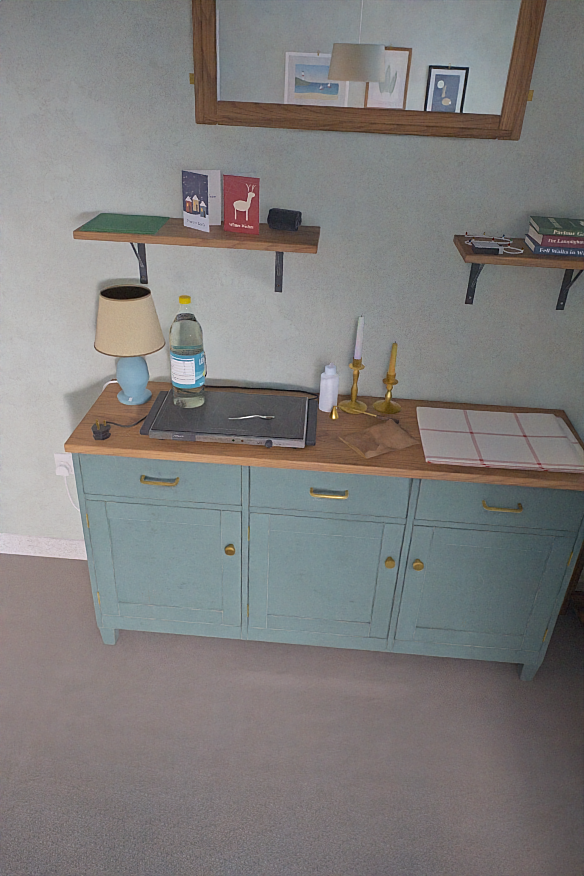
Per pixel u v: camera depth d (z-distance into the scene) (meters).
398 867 1.689
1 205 1.980
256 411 1.971
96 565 2.086
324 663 2.246
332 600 2.096
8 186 1.951
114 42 1.745
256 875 1.658
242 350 2.158
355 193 1.890
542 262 1.723
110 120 1.841
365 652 2.295
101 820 1.760
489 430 1.992
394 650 2.178
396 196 1.886
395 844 1.738
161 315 2.118
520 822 1.802
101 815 1.772
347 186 1.882
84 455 1.879
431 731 2.035
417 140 1.809
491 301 2.017
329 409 2.065
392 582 2.031
